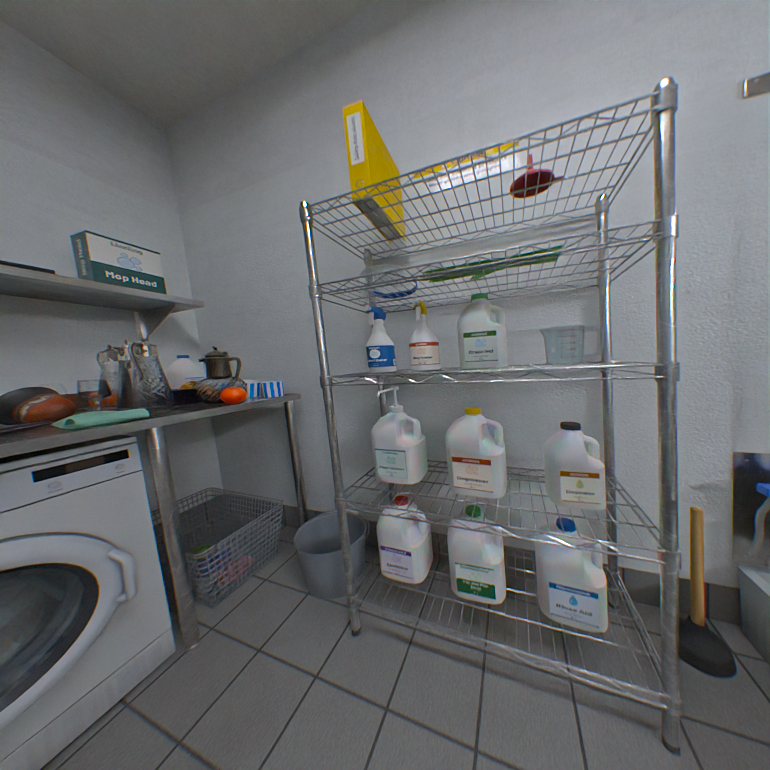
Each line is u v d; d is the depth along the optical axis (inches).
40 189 38.90
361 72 38.53
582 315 32.34
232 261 51.53
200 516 51.11
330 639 31.25
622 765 20.56
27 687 20.41
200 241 53.99
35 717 21.52
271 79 43.93
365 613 34.28
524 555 38.07
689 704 23.87
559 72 30.48
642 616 31.99
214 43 40.40
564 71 30.31
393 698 25.43
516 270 34.32
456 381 23.82
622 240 18.55
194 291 56.30
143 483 28.51
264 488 55.52
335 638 31.33
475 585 29.48
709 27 25.98
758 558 29.02
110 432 24.50
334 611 34.79
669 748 21.14
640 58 27.96
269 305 49.50
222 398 34.99
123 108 48.05
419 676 27.09
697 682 25.41
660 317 18.47
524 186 27.15
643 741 21.76
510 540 38.54
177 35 39.22
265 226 47.77
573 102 30.34
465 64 33.74
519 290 33.52
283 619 34.06
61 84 41.35
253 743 22.86
